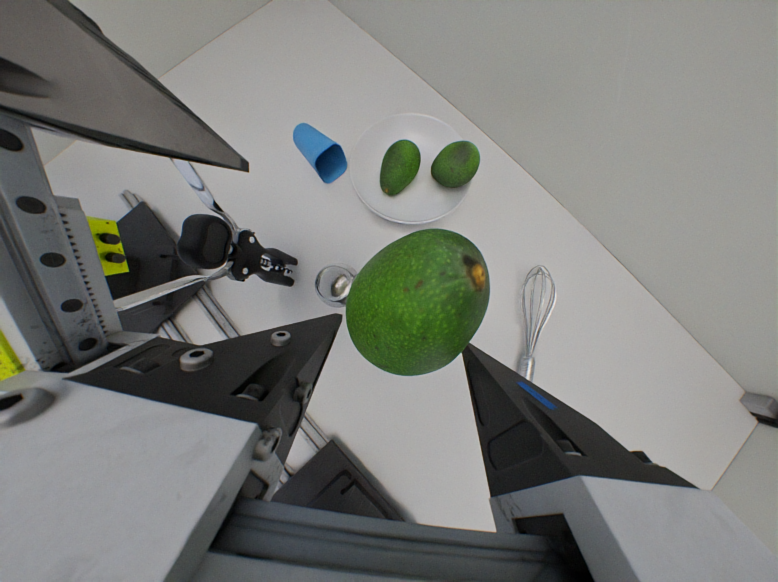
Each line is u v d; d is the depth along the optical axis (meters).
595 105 0.229
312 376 0.064
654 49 0.173
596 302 0.328
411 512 0.286
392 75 0.380
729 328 0.273
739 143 0.171
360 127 0.365
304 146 0.301
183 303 0.300
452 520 0.285
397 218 0.316
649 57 0.178
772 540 0.229
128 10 0.302
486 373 0.076
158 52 0.354
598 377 0.312
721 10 0.139
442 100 0.374
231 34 0.392
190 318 0.318
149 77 0.052
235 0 0.372
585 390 0.310
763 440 0.288
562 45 0.215
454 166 0.261
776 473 0.261
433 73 0.355
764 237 0.196
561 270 0.334
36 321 0.061
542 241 0.340
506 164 0.358
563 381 0.311
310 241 0.336
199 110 0.368
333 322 0.085
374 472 0.292
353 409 0.304
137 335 0.091
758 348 0.261
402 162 0.282
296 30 0.394
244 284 0.326
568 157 0.290
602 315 0.325
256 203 0.344
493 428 0.064
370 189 0.333
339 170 0.350
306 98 0.372
